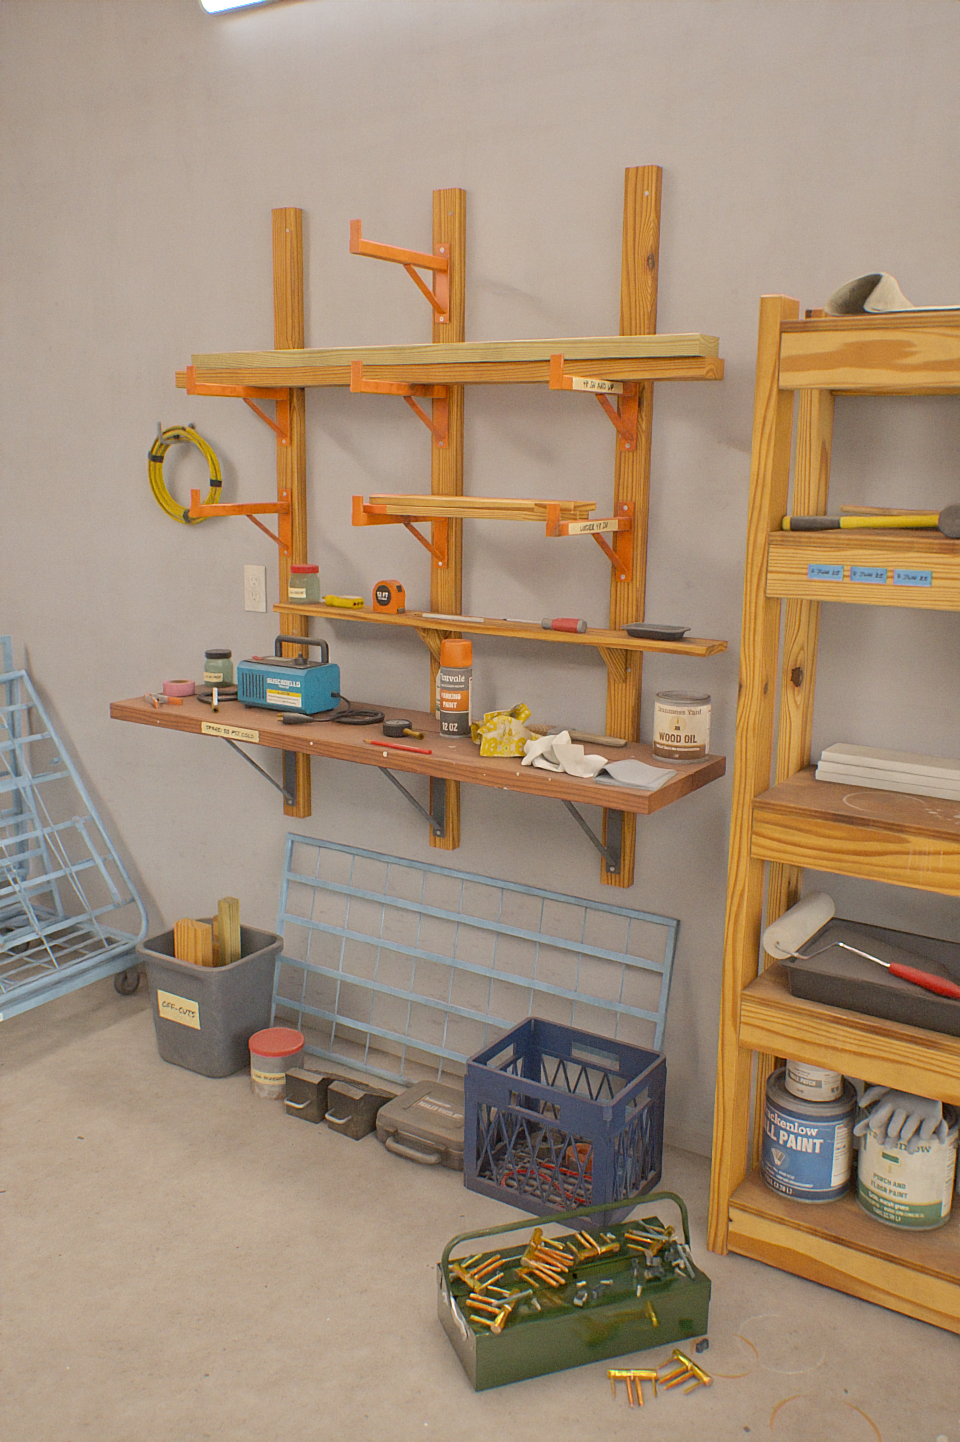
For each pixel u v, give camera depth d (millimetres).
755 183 2355
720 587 2525
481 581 2827
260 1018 3134
